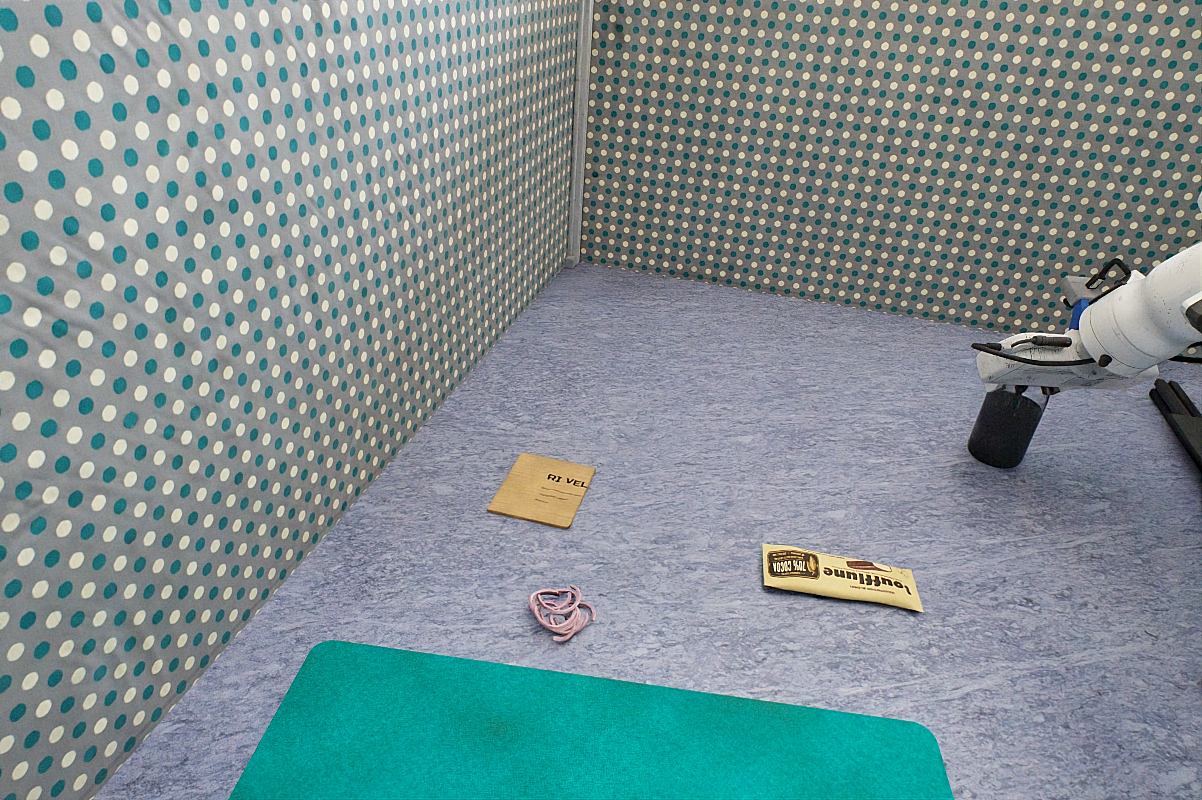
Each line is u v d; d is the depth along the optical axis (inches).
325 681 25.99
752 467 38.31
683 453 38.95
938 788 24.13
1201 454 39.40
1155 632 30.58
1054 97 46.26
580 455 38.22
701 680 27.18
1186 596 32.46
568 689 26.35
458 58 35.24
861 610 30.55
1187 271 28.35
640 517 34.49
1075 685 28.08
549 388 43.51
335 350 30.07
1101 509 37.25
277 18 23.28
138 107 19.13
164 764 23.27
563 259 58.44
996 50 45.88
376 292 32.25
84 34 17.37
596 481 36.52
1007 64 46.08
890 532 34.75
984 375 35.38
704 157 53.57
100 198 18.60
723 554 32.79
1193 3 42.35
